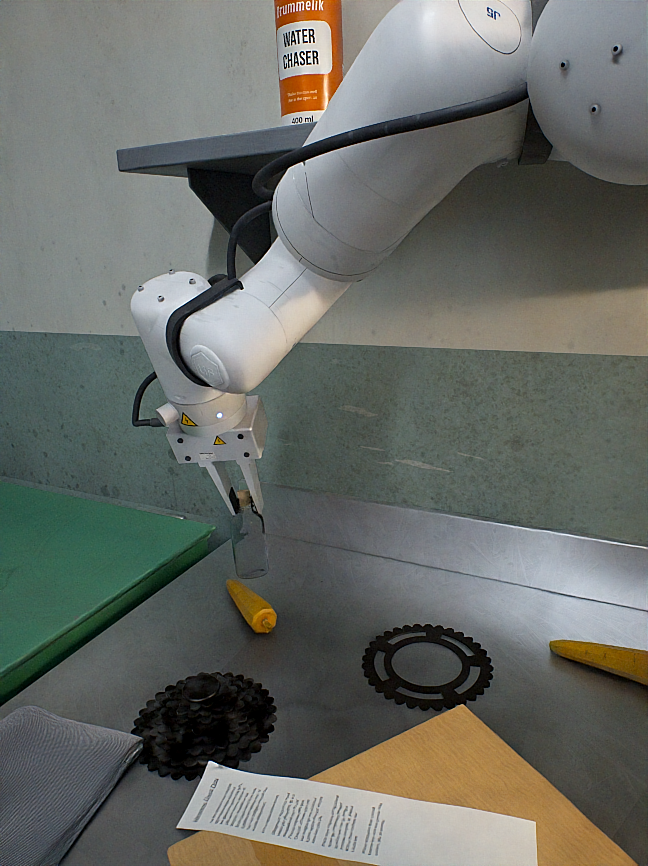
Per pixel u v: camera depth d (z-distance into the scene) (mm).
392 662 646
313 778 507
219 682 572
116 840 467
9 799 498
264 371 505
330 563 846
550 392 700
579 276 652
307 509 890
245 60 749
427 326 744
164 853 455
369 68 307
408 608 737
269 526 933
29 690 630
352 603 752
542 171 639
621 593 717
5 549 891
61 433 1113
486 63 290
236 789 503
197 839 460
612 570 713
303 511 895
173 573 871
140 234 900
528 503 751
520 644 664
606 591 724
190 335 495
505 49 295
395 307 755
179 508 1031
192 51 778
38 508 1026
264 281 519
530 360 700
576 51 214
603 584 723
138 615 749
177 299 524
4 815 485
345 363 808
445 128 303
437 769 508
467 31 285
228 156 595
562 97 226
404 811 473
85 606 740
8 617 725
